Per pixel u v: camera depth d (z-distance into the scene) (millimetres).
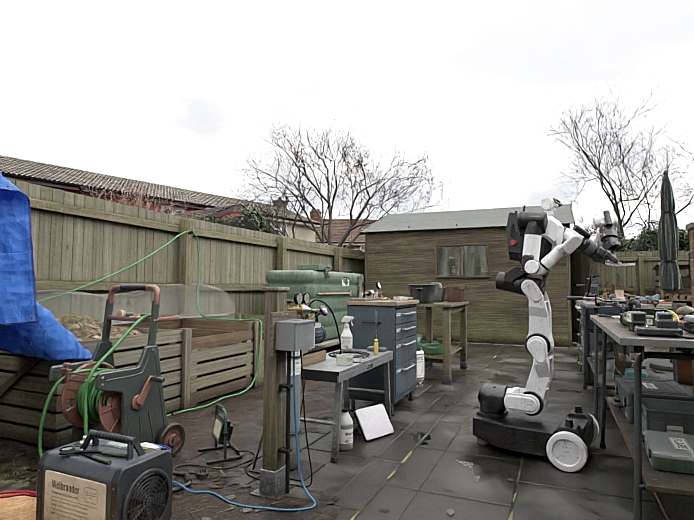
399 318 3682
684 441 1861
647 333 1671
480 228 8382
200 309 5559
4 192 2370
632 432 2194
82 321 3317
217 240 5866
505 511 2053
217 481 2355
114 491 1629
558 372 5457
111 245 4448
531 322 2850
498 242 8247
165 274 5065
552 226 2748
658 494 2215
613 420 3467
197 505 2093
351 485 2316
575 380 4981
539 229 2666
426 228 8730
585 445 2476
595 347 3389
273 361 2243
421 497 2189
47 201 3860
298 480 2361
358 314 3703
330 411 3703
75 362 2887
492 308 8224
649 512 2036
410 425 3350
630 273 10633
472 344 8118
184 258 5159
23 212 2408
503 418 2898
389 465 2580
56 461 1777
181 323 5009
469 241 8446
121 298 4546
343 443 2810
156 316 2661
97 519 1655
